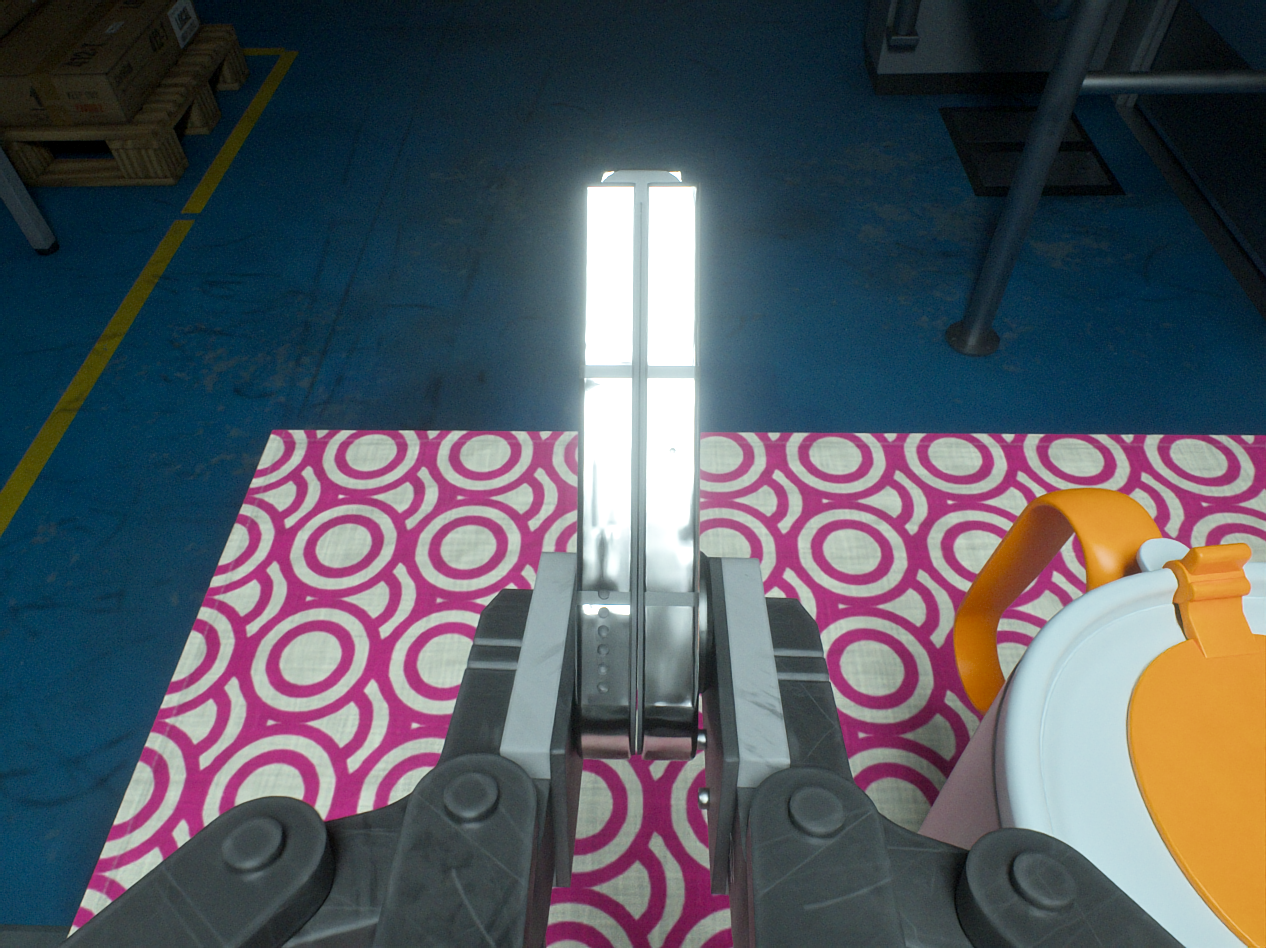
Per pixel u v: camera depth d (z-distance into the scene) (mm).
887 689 404
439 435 519
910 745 386
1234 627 174
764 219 1979
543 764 89
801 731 96
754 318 1752
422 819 80
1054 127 1340
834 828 77
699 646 100
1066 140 2154
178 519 1455
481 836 78
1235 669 170
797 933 71
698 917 343
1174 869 148
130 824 373
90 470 1534
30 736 1209
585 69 2499
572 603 108
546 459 503
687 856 358
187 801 379
